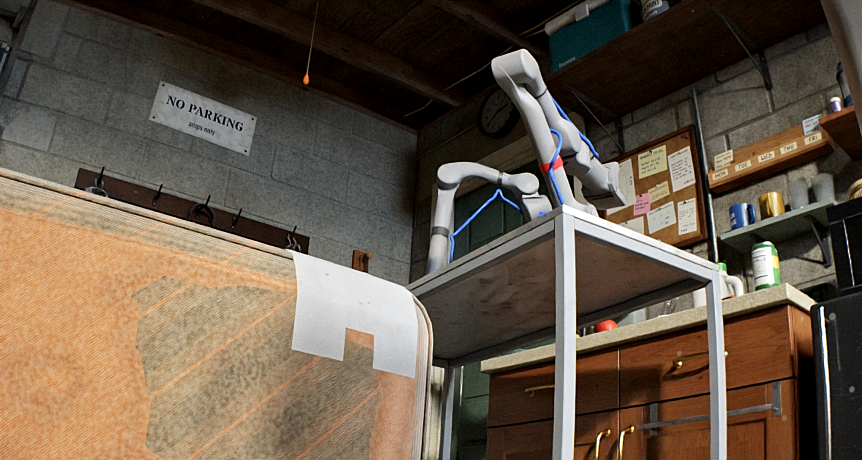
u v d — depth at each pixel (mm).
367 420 617
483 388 3147
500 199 3368
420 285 1615
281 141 3510
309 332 605
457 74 3701
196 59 3356
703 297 1910
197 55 3363
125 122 3092
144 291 539
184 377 540
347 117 3763
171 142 3194
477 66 3614
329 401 601
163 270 552
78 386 499
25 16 2684
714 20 2077
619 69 2425
